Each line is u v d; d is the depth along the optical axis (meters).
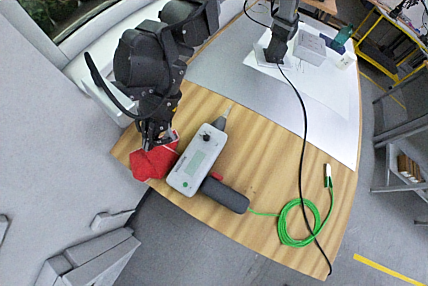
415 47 0.945
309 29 0.610
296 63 0.497
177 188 0.294
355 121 0.397
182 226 0.997
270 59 0.472
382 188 0.843
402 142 0.866
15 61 0.131
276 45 0.414
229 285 0.816
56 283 0.292
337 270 0.761
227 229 0.309
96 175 0.461
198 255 0.914
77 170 0.370
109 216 0.605
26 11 0.155
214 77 0.472
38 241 0.284
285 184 0.339
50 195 0.300
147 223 1.007
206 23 0.155
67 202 0.370
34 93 0.185
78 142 0.337
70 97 0.262
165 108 0.225
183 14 0.132
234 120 0.409
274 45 0.426
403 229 0.759
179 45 0.170
